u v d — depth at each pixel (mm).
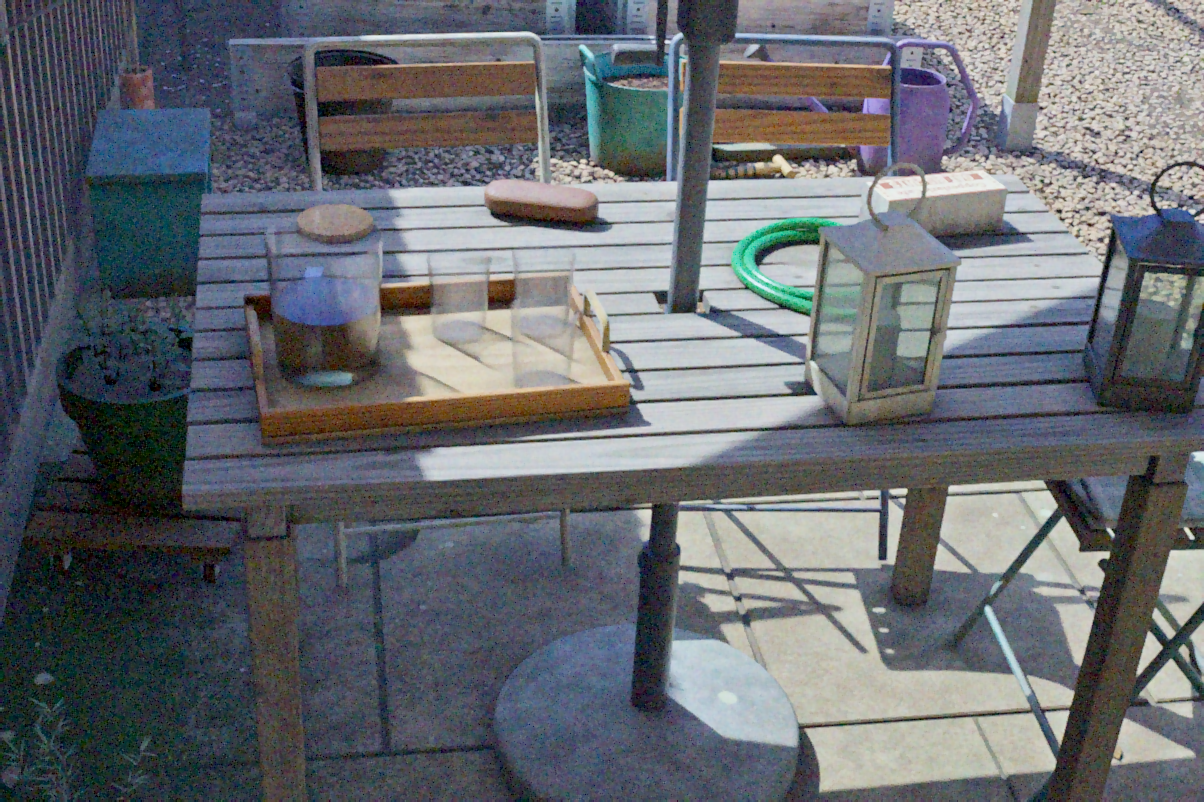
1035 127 4804
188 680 2535
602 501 1826
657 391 1888
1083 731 2132
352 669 2577
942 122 4327
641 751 2336
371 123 2692
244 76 4399
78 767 2357
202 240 2169
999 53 5346
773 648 2674
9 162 2837
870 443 1813
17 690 2491
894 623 2745
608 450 1774
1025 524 3017
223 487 1678
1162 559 1996
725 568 2867
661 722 2378
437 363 1900
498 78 2731
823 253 1838
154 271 3576
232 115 4570
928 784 2417
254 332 1818
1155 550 1987
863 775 2427
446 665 2598
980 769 2450
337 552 2732
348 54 4308
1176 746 2515
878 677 2623
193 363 1891
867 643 2696
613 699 2416
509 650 2638
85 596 2695
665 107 4207
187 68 4837
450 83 2715
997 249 2268
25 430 2922
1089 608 2817
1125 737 2528
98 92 3983
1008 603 2807
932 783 2419
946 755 2472
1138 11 5860
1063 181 4453
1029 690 2467
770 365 1961
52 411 3193
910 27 5542
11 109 2892
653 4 4599
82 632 2616
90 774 2346
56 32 3420
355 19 4514
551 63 4509
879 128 2816
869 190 1759
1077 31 5622
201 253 2136
